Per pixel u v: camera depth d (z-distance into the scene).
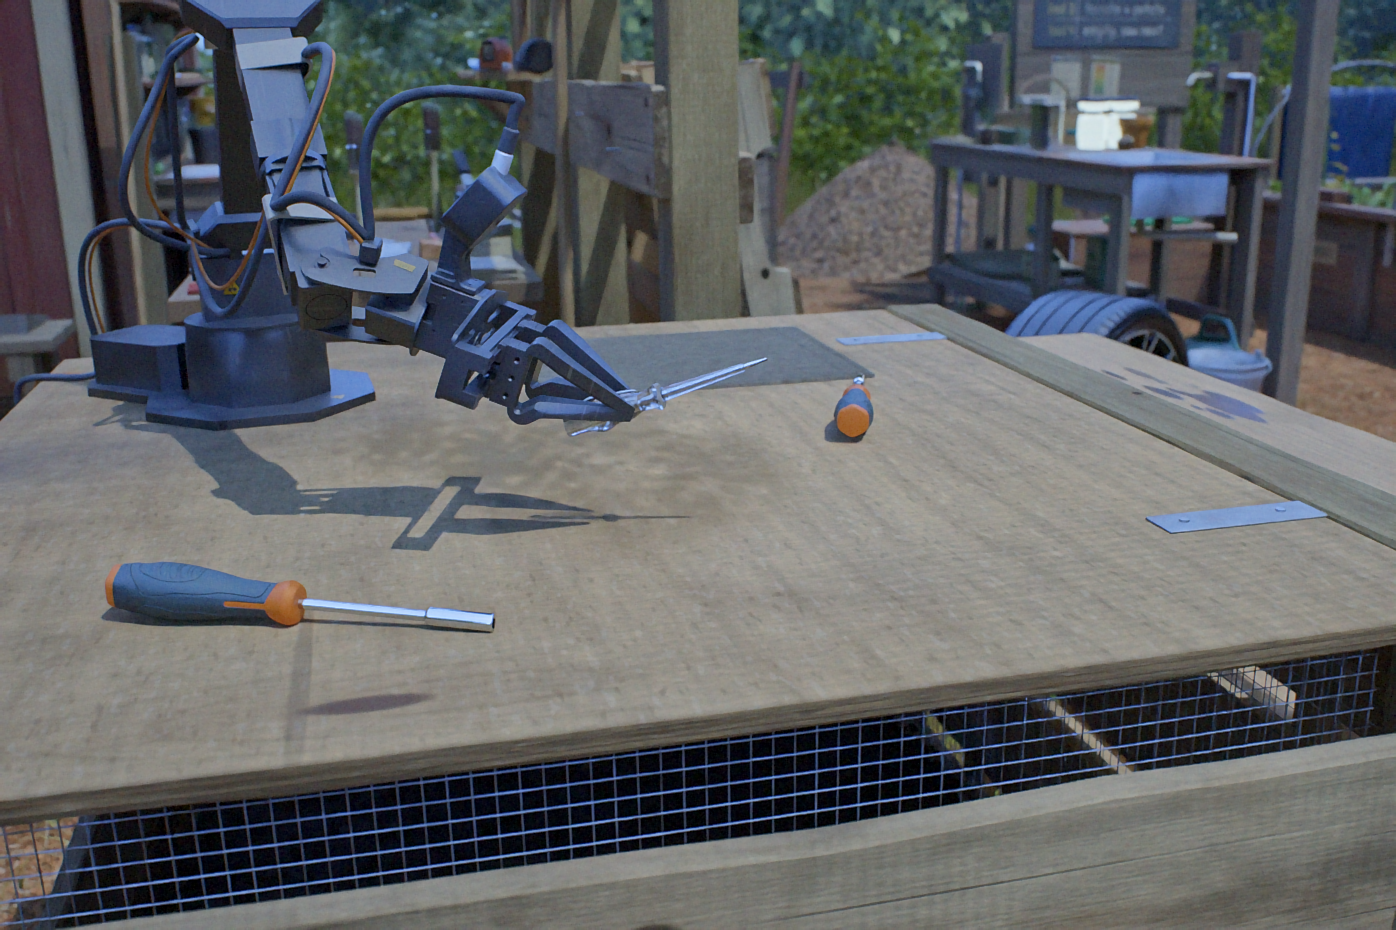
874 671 0.681
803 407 1.205
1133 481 0.980
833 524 0.899
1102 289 5.593
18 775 0.588
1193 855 0.642
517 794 1.478
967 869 0.611
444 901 0.553
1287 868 0.660
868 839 0.596
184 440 1.128
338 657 0.705
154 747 0.613
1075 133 5.772
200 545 0.876
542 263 3.415
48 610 0.772
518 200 0.840
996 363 1.369
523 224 3.400
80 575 0.825
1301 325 4.525
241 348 1.182
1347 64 6.502
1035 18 6.561
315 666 0.695
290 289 0.849
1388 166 10.116
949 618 0.744
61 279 4.430
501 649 0.713
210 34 0.957
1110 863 0.631
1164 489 0.960
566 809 1.446
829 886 0.595
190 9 0.950
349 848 1.383
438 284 0.837
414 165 11.686
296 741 0.617
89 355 4.499
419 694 0.663
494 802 1.451
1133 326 3.119
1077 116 5.901
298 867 1.364
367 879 1.322
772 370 1.335
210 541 0.883
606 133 1.976
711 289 1.712
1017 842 0.614
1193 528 0.874
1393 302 5.697
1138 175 4.760
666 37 1.619
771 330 1.536
